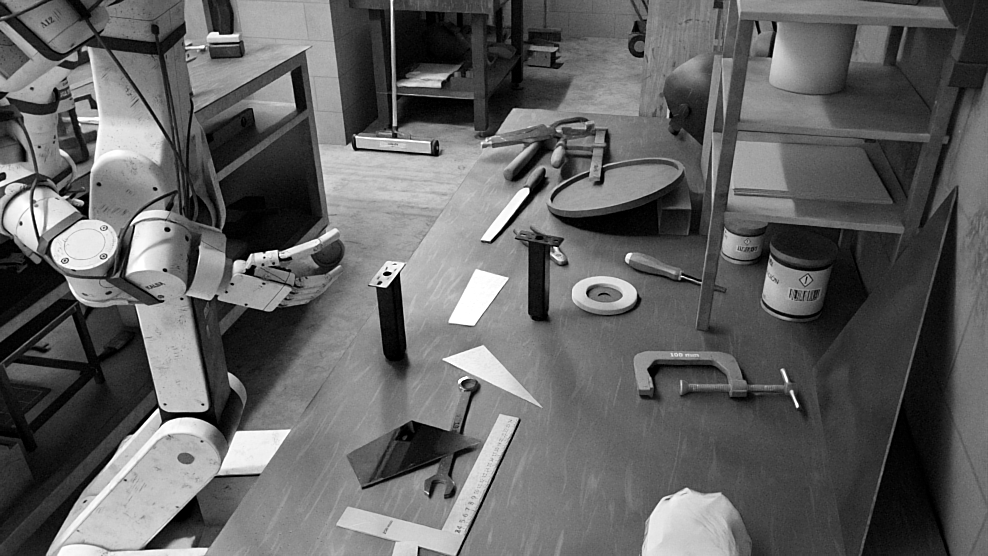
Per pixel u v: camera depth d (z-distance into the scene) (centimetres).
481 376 118.2
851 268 146.0
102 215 117.2
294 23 422.7
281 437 183.3
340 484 99.4
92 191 115.3
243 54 275.0
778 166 129.3
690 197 173.9
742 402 112.7
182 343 136.0
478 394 114.7
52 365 222.2
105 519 151.1
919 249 103.0
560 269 146.5
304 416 110.8
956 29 99.1
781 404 112.3
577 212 156.5
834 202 119.6
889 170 130.3
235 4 424.9
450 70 498.4
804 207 118.2
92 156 192.6
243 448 180.2
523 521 93.9
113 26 107.0
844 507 93.7
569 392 115.0
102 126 115.1
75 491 220.0
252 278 105.6
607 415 110.5
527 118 220.8
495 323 130.9
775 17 102.2
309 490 98.5
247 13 426.0
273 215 317.3
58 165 148.0
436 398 114.0
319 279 112.2
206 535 178.6
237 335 286.4
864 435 96.3
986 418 84.9
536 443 105.6
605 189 166.9
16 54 93.1
